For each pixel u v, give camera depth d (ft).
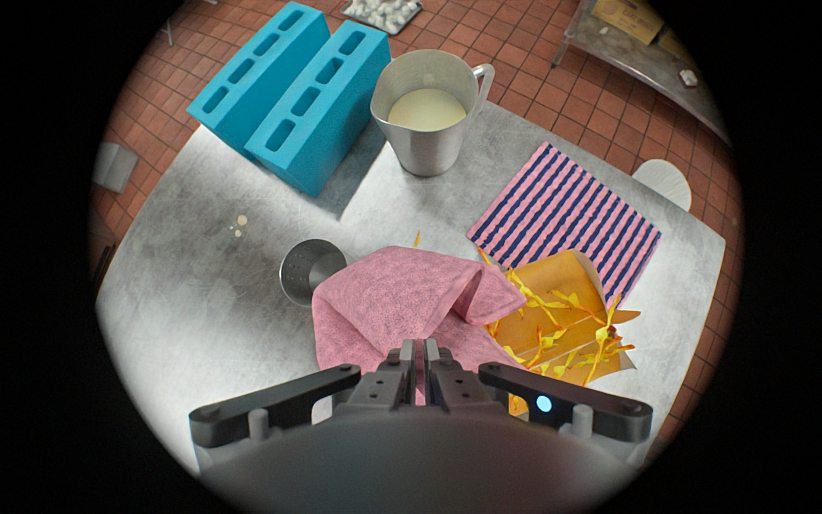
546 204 1.403
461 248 1.384
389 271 0.797
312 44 1.421
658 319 1.262
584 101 4.893
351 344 0.848
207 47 5.638
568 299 0.838
